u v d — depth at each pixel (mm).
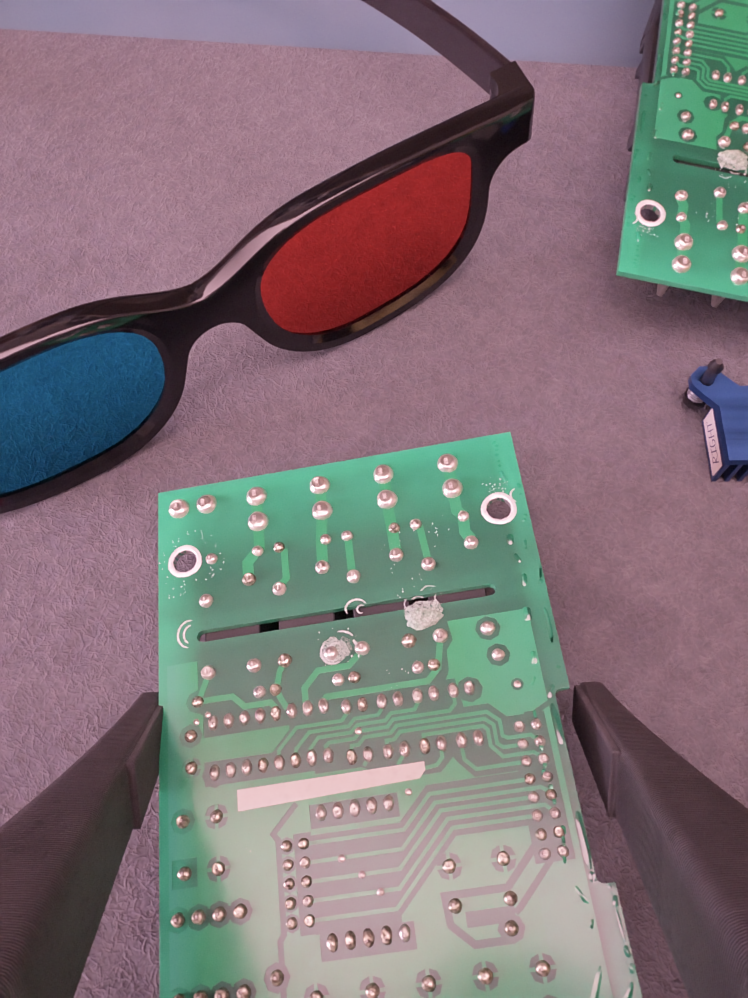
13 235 198
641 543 164
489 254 192
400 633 136
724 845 96
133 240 196
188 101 213
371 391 179
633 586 161
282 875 122
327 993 115
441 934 116
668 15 183
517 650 132
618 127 205
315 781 127
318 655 136
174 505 151
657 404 176
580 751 149
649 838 106
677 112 175
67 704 155
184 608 143
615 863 142
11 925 86
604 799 123
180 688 137
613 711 130
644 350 181
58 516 170
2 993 79
